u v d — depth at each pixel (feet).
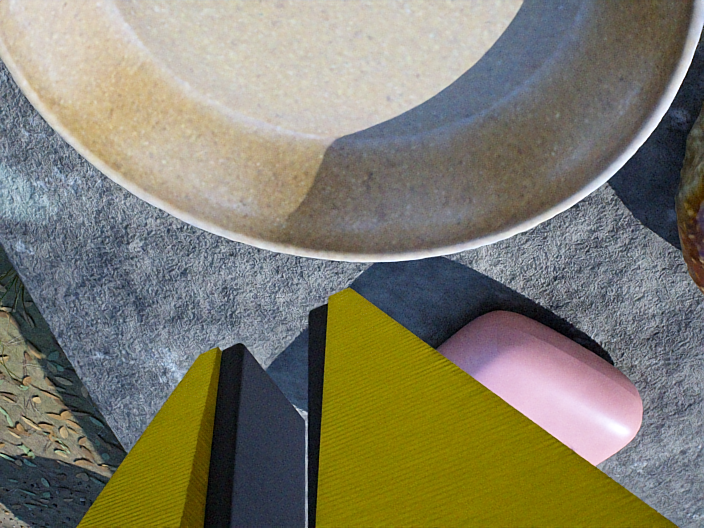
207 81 0.672
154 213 0.807
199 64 0.662
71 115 0.644
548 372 0.763
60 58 0.628
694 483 0.976
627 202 0.702
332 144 0.692
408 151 0.678
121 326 0.943
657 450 0.938
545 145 0.621
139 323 0.933
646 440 0.928
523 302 0.808
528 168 0.631
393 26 0.611
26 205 0.830
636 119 0.555
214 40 0.644
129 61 0.657
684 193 0.616
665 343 0.812
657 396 0.871
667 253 0.732
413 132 0.673
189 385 0.212
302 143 0.695
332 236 0.690
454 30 0.604
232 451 0.190
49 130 0.754
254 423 0.205
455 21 0.598
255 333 0.909
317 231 0.692
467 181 0.660
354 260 0.685
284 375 0.953
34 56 0.614
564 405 0.774
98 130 0.658
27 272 0.906
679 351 0.817
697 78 0.604
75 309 0.937
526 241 0.754
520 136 0.634
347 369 0.184
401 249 0.673
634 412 0.800
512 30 0.594
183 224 0.812
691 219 0.613
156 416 0.208
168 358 0.969
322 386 0.191
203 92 0.680
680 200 0.626
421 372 0.171
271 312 0.881
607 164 0.579
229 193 0.694
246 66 0.657
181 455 0.189
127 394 1.040
